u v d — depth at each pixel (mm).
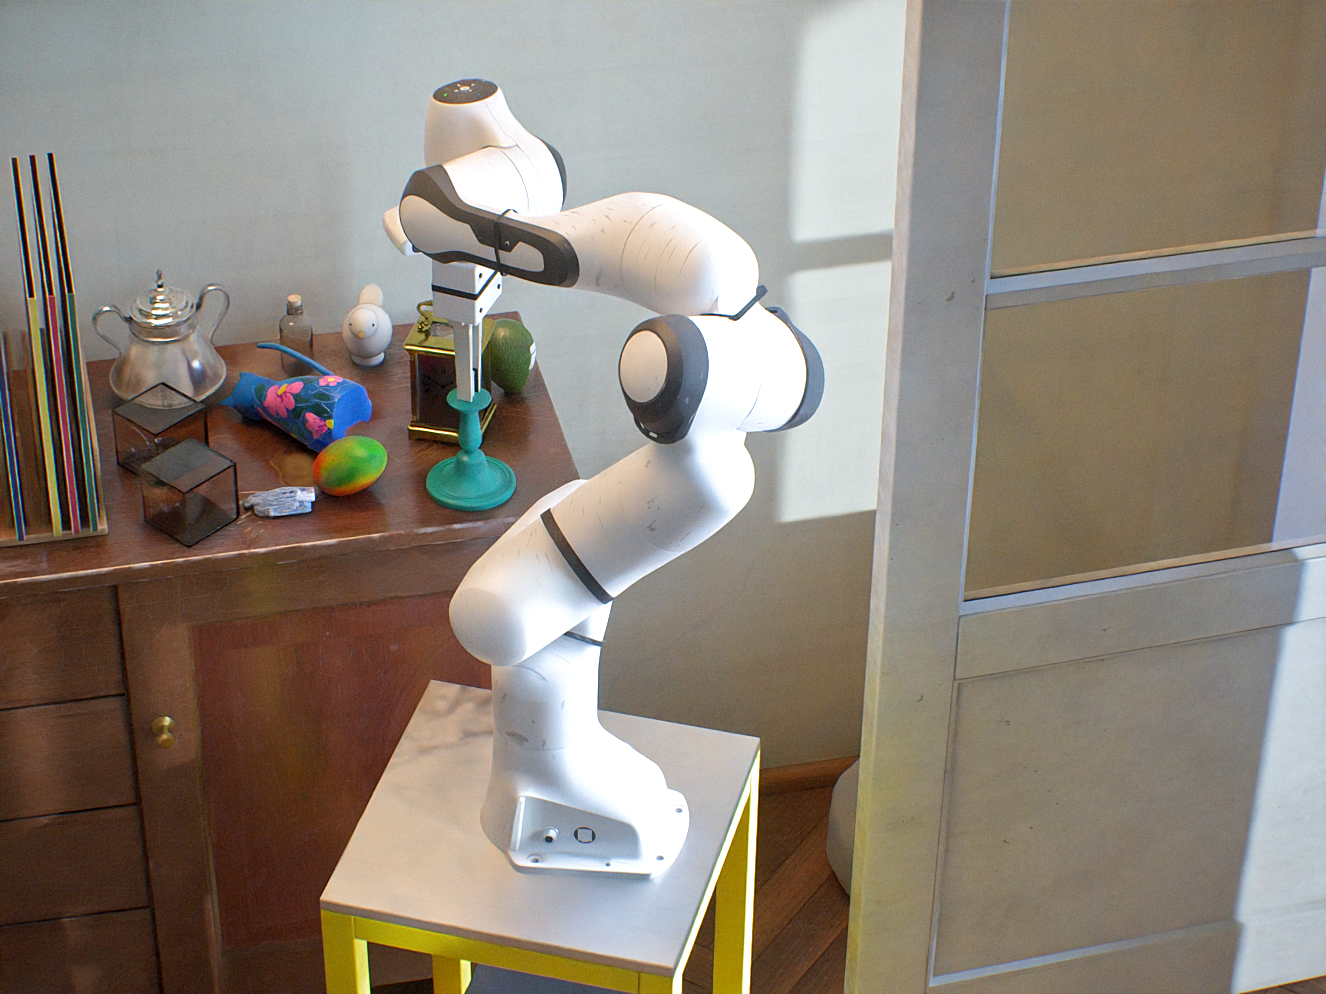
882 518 3649
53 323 3471
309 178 3895
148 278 3923
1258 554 3829
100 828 3827
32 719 3712
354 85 3836
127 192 3848
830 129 4022
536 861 3483
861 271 4155
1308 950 4244
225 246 3922
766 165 4031
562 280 3240
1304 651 3935
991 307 3500
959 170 3381
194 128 3819
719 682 4498
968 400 3559
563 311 4088
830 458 4317
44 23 3694
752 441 4272
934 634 3742
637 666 4448
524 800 3445
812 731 4589
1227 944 4192
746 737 3659
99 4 3696
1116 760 3955
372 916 3428
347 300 4006
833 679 4542
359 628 3746
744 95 3966
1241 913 4180
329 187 3908
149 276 3921
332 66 3814
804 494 4342
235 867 3915
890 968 4045
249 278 3956
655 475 3149
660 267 3157
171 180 3852
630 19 3869
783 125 4003
